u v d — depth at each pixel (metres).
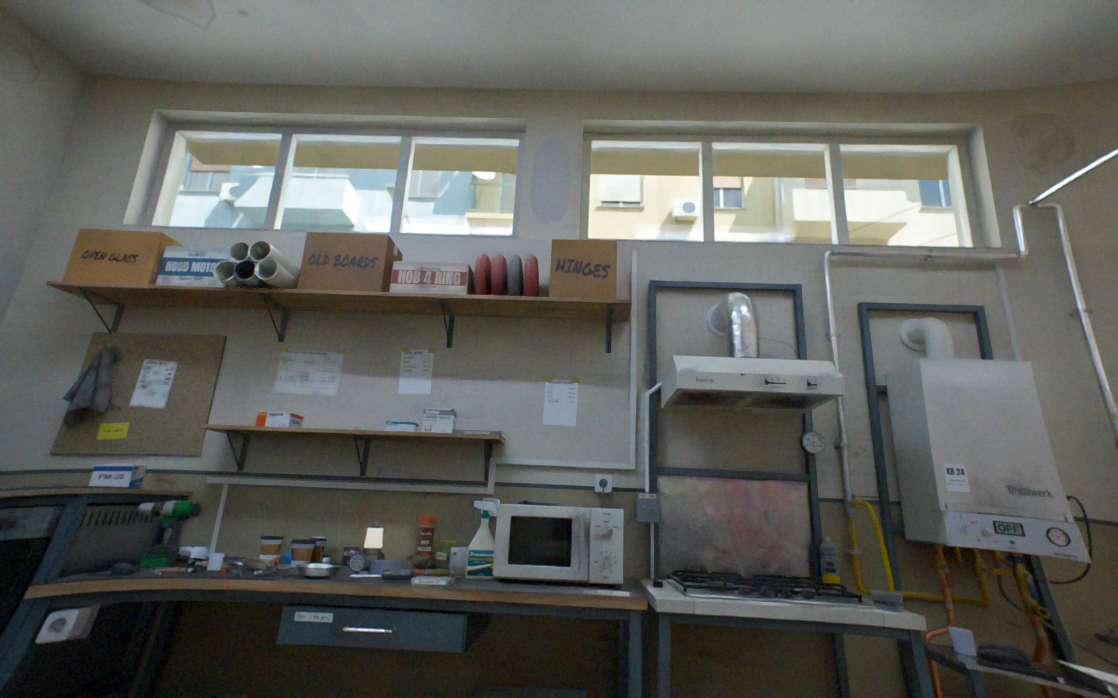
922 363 2.434
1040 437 2.338
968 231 3.095
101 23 3.050
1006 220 2.963
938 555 2.397
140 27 3.036
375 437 2.651
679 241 2.987
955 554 2.401
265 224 3.227
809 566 2.512
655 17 2.782
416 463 2.711
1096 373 2.683
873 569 2.523
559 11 2.773
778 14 2.738
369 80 3.279
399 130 3.374
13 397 2.866
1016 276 2.878
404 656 2.484
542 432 2.733
